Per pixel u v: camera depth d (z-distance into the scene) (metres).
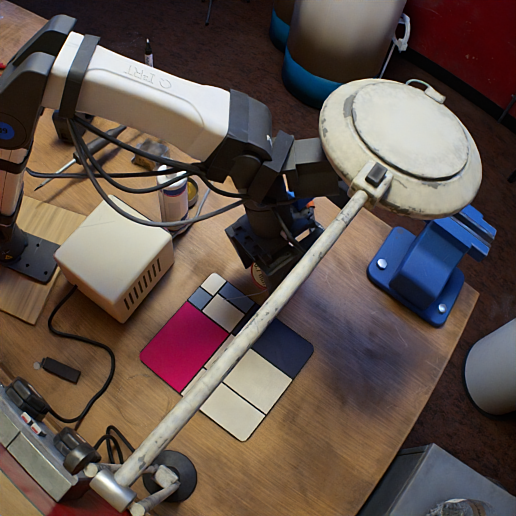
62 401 0.592
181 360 0.643
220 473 0.575
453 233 0.657
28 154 0.458
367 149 0.393
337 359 0.674
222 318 0.681
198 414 0.612
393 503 0.549
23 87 0.323
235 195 0.464
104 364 0.628
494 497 0.543
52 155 0.794
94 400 0.597
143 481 0.548
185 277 0.709
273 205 0.507
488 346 1.464
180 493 0.544
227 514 0.546
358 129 0.398
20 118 0.357
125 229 0.634
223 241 0.747
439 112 0.427
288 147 0.471
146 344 0.651
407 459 0.629
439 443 1.455
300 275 0.308
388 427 0.629
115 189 0.772
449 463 0.569
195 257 0.728
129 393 0.613
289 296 0.300
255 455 0.593
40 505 0.280
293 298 0.714
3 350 0.612
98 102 0.375
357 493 0.577
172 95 0.390
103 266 0.603
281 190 0.520
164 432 0.232
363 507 0.636
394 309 0.724
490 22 1.928
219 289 0.703
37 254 0.676
